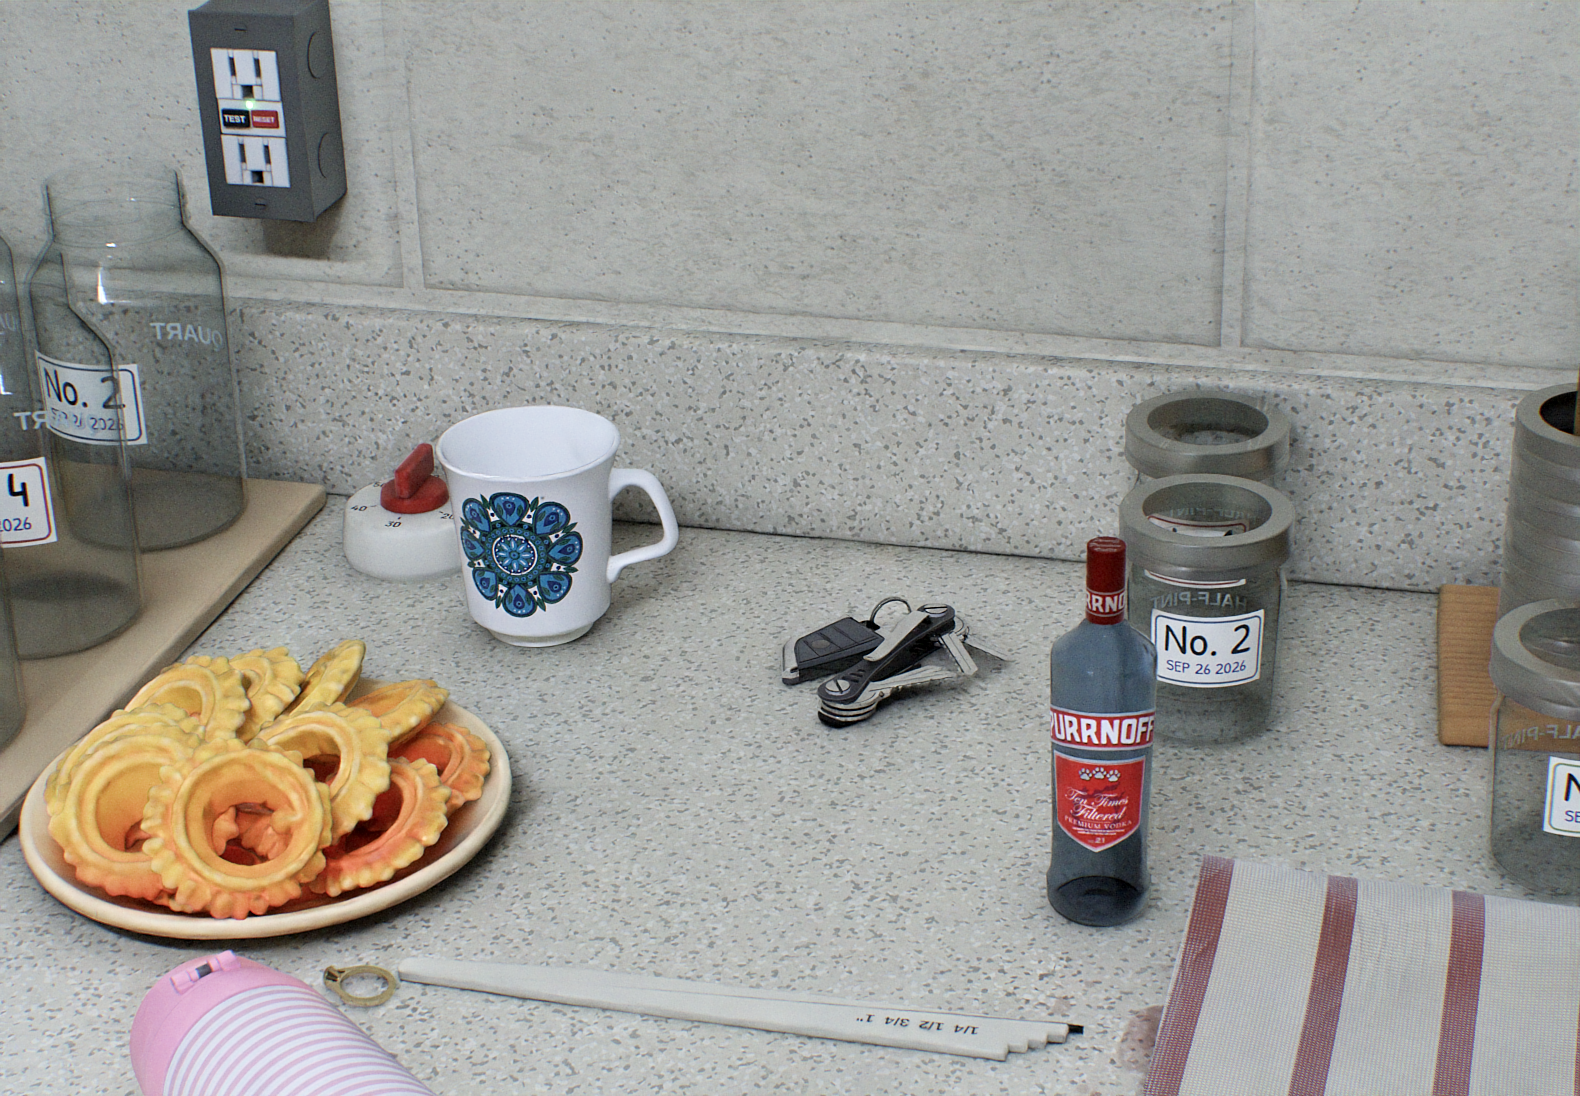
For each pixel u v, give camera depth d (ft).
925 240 4.486
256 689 4.036
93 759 3.727
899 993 3.552
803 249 4.546
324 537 4.767
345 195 4.715
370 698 4.077
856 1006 3.506
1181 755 4.048
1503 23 4.110
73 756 3.906
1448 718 4.026
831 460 4.633
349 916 3.654
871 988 3.563
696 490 4.721
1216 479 4.093
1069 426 4.499
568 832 3.913
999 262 4.470
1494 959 3.485
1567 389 4.079
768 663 4.328
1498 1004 3.430
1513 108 4.158
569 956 3.645
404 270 4.760
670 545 4.352
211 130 4.564
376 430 4.830
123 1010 3.568
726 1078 3.407
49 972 3.648
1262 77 4.235
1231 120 4.287
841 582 4.563
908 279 4.522
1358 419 4.370
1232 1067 3.307
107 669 4.283
